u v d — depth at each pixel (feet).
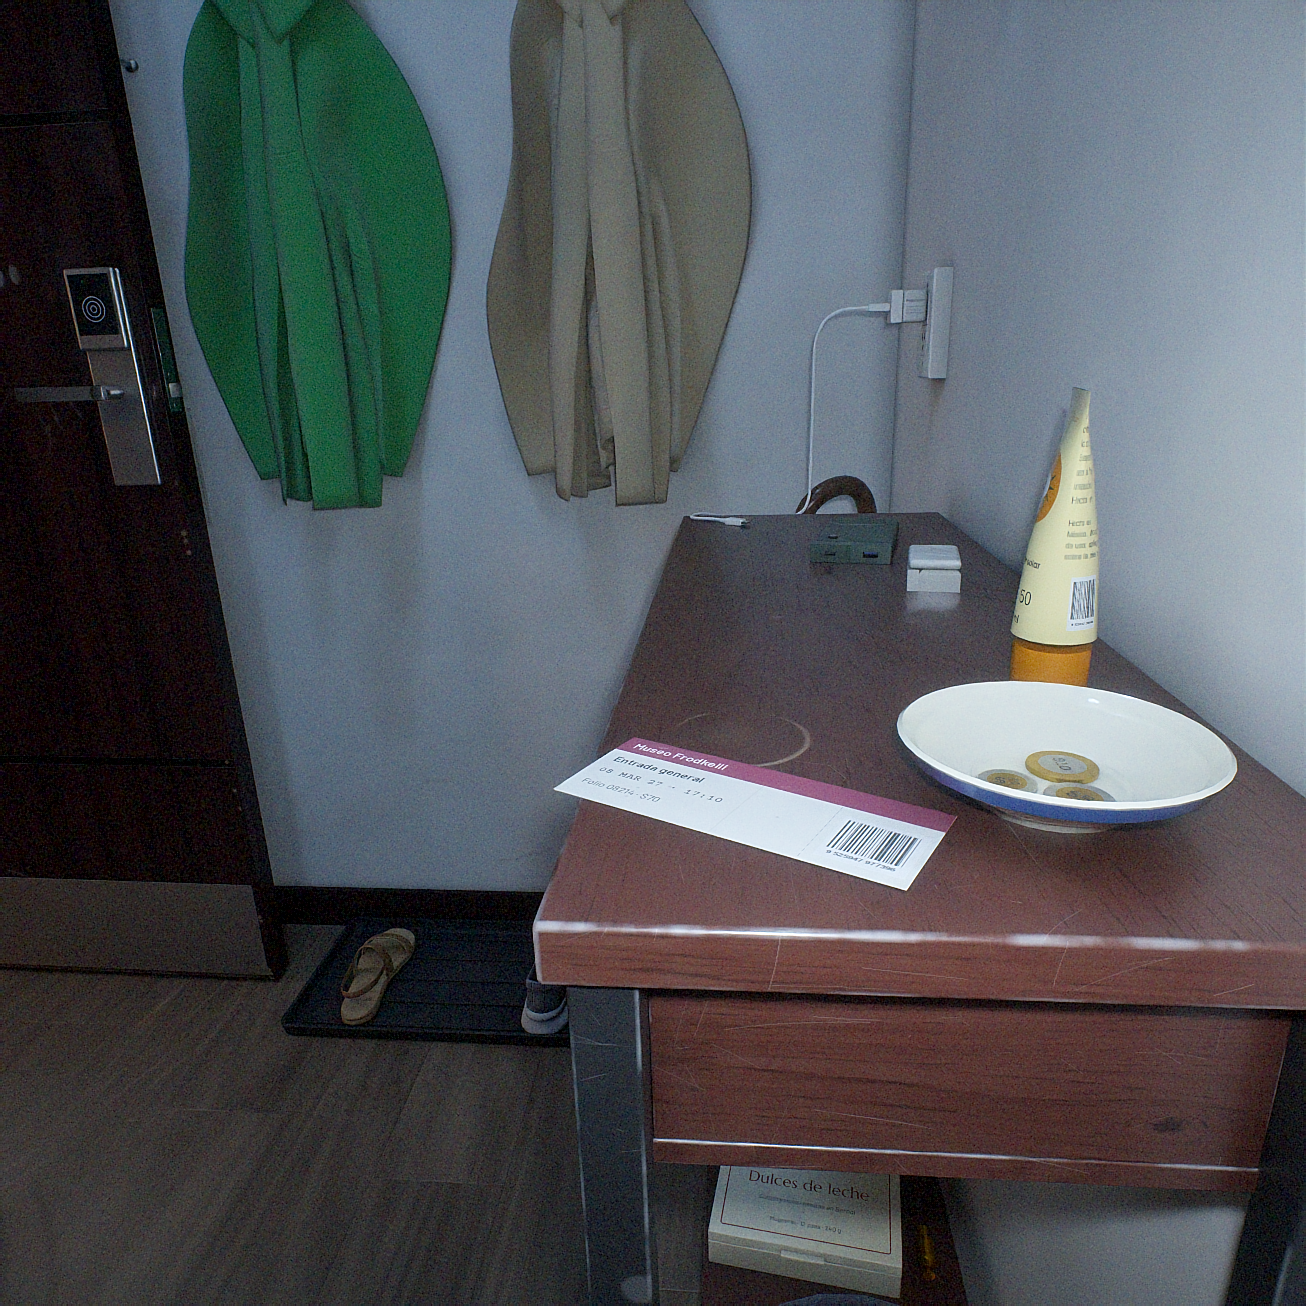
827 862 1.026
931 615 1.993
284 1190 3.858
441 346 4.551
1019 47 2.452
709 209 4.226
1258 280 1.318
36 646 4.623
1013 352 2.505
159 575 4.427
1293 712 1.235
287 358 4.389
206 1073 4.517
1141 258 1.704
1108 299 1.857
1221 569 1.420
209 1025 4.850
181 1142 4.115
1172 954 0.879
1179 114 1.556
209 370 4.692
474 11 4.075
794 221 4.231
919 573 2.188
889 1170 1.119
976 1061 1.056
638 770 1.268
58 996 5.114
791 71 4.041
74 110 3.792
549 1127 4.136
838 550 2.516
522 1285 3.429
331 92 4.029
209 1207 3.789
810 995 1.047
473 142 4.244
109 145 3.821
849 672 1.649
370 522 4.875
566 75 3.825
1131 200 1.748
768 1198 2.912
